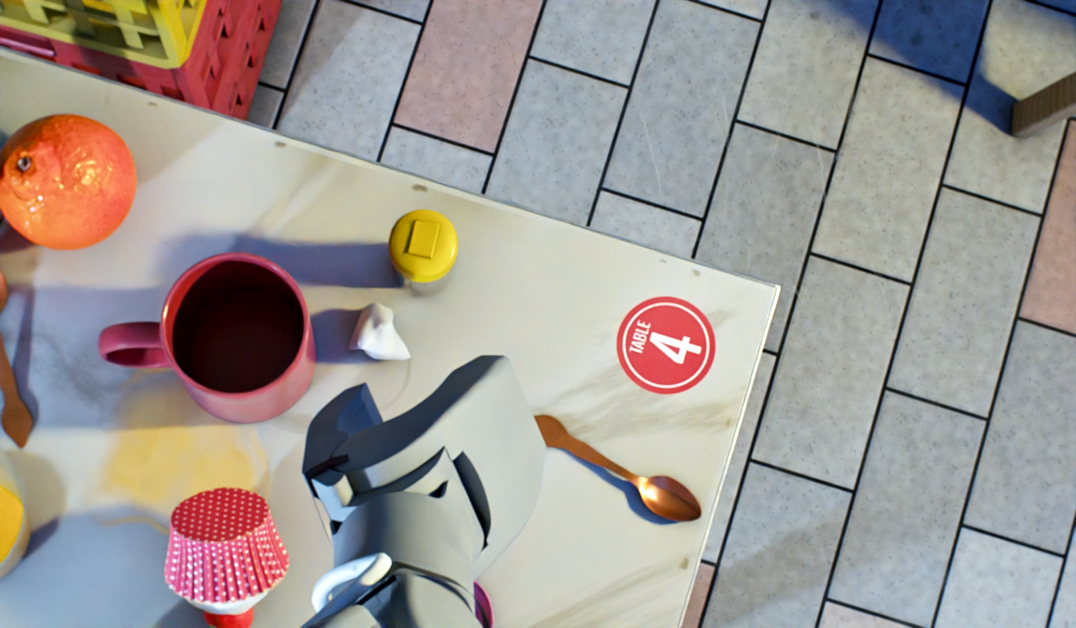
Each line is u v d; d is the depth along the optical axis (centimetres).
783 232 219.8
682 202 219.8
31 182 132.2
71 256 140.7
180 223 141.4
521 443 120.7
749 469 215.3
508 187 219.2
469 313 141.3
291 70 220.4
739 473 215.2
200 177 142.1
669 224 219.3
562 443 139.9
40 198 132.9
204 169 142.2
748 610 212.8
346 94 220.1
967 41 224.4
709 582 213.1
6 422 138.4
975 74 223.8
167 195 141.7
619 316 141.8
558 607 138.2
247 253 131.4
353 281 141.3
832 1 224.4
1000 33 224.7
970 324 219.0
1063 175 222.3
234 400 130.6
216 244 141.3
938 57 223.9
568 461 139.9
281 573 133.5
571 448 139.8
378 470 113.7
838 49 223.5
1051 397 218.1
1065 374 218.6
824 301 218.7
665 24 223.1
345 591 103.1
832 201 220.6
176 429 139.0
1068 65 224.5
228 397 129.8
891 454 216.2
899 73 223.4
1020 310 219.6
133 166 137.2
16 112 142.2
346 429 120.5
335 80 220.3
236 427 139.2
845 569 214.0
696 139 221.1
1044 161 222.5
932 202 221.2
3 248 140.6
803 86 222.6
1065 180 222.2
